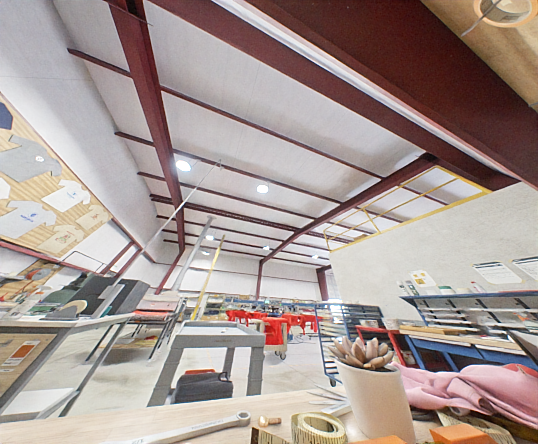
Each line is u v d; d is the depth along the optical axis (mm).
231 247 9907
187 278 8939
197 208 6527
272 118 3012
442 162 2993
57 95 2308
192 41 2155
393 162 3718
